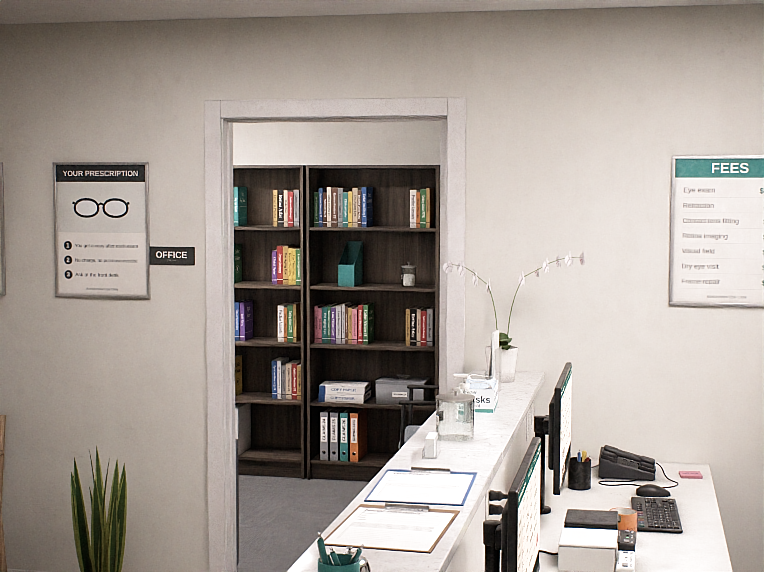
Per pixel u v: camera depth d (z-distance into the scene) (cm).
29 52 509.9
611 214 466.2
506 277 476.5
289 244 767.9
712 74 454.5
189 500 511.5
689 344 464.2
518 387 439.7
